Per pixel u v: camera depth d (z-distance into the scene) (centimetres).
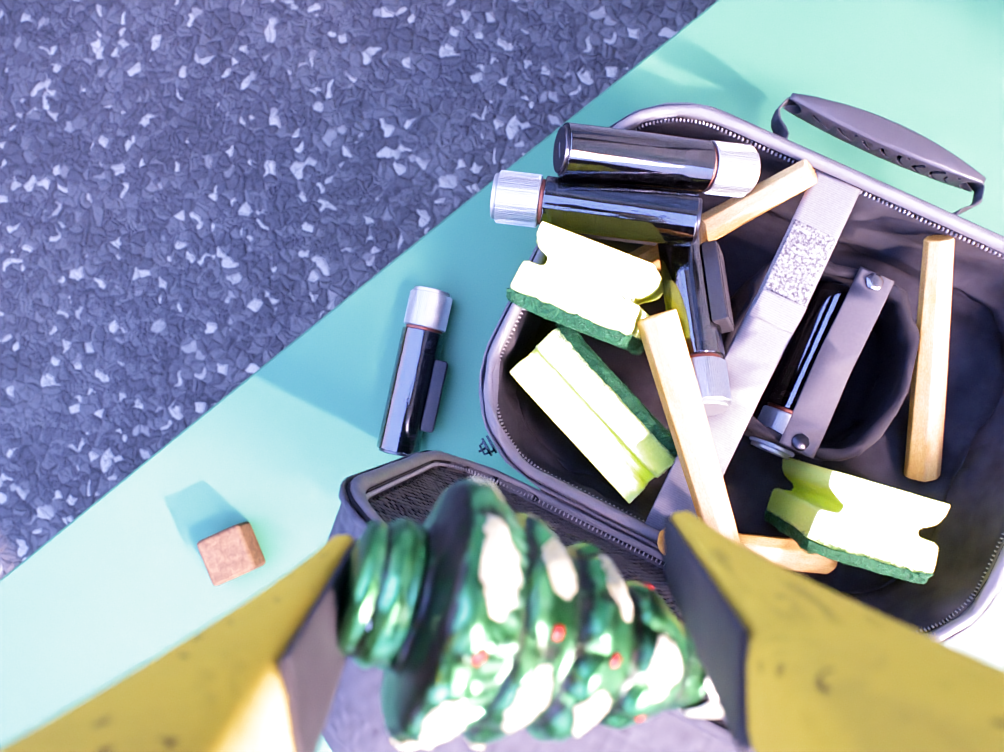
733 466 50.1
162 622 53.0
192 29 136.9
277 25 135.7
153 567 53.3
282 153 134.2
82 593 53.6
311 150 133.8
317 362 53.2
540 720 10.4
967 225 41.1
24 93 138.7
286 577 10.3
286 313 132.4
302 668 8.5
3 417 135.3
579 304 38.6
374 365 52.9
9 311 136.4
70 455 133.9
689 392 38.2
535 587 9.8
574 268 38.6
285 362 53.4
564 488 42.0
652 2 130.6
